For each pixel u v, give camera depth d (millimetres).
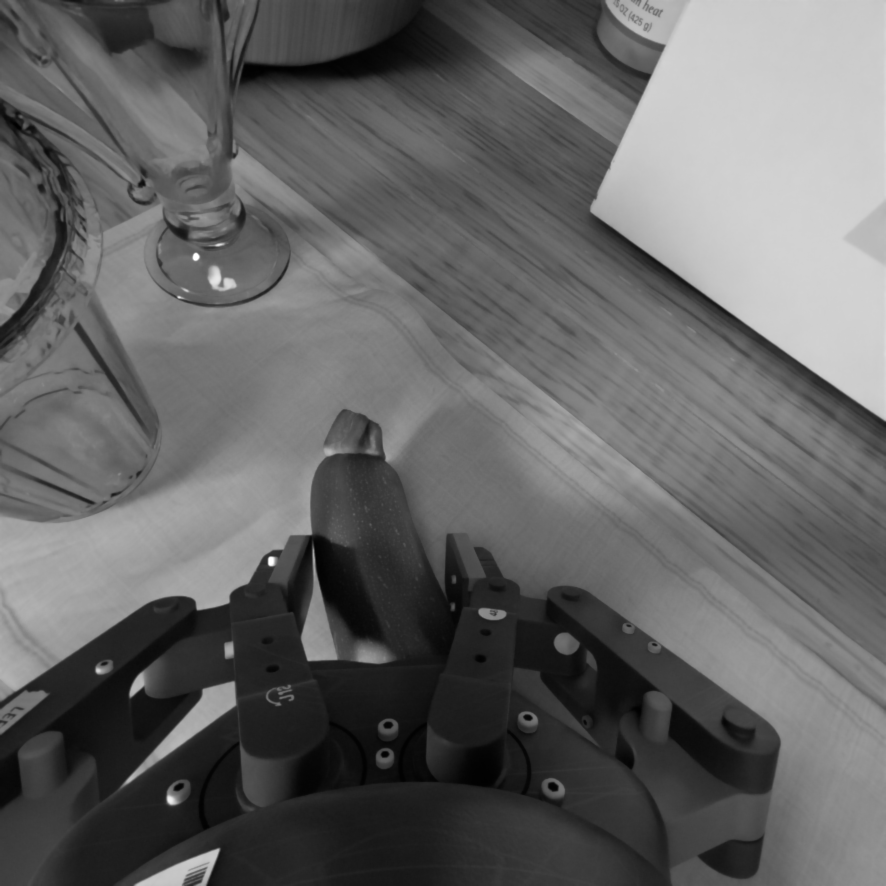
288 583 133
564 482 219
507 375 237
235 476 191
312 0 248
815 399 259
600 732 112
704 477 231
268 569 148
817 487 238
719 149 217
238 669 88
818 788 185
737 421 246
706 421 243
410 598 153
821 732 193
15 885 66
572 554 206
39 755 76
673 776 85
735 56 194
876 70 174
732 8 186
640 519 216
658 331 261
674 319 266
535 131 310
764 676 198
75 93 266
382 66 313
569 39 353
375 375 216
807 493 236
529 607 133
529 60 337
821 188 203
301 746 69
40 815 75
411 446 214
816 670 202
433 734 73
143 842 65
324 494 168
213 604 180
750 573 216
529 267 266
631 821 70
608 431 233
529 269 265
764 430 246
